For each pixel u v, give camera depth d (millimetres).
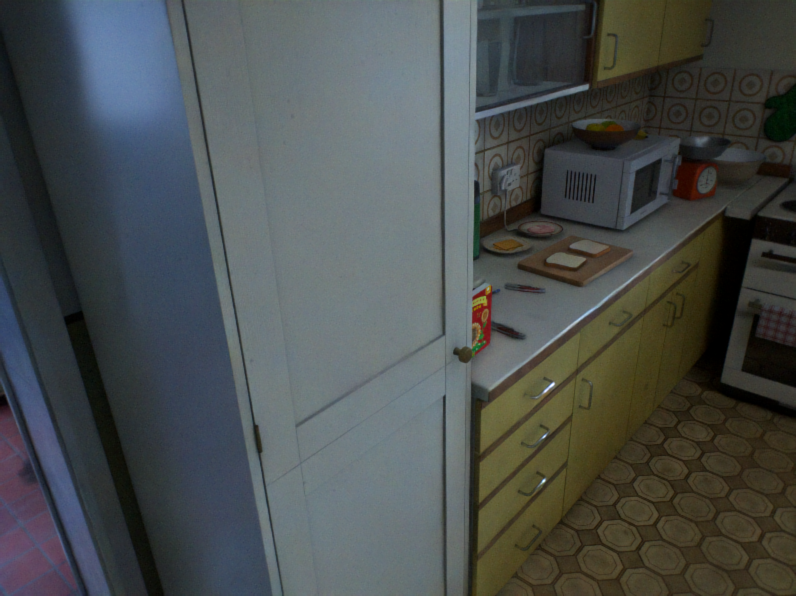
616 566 2078
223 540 1196
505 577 1893
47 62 969
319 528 1188
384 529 1361
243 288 893
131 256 1016
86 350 1326
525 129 2379
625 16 2065
